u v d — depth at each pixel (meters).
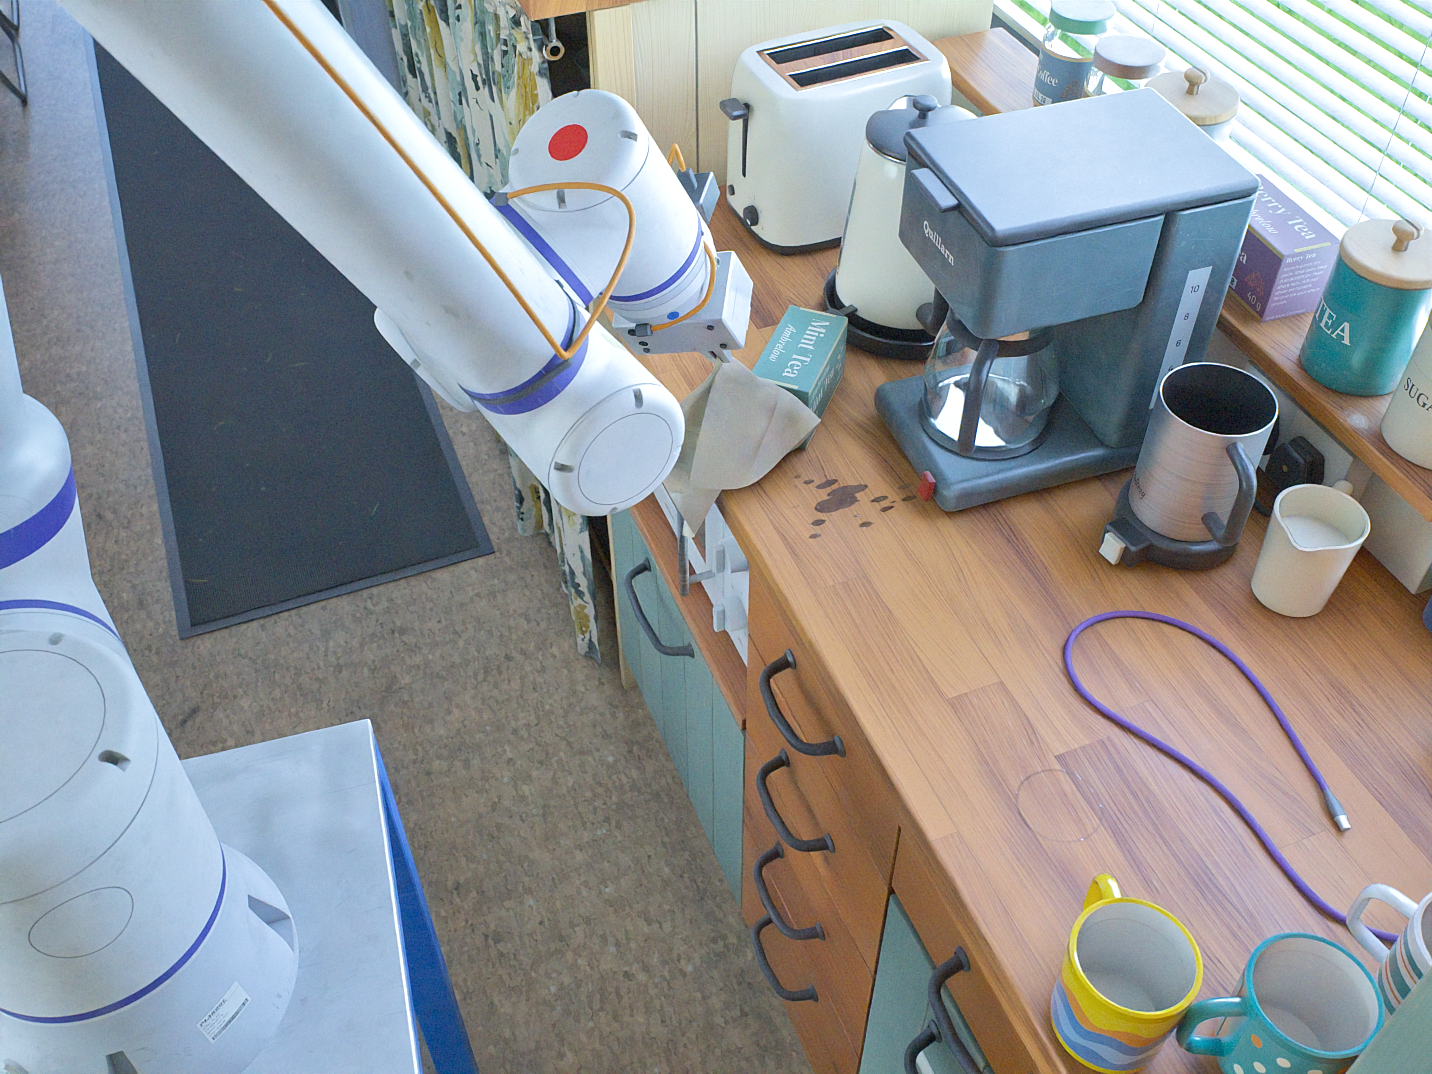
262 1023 0.883
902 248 1.347
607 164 0.902
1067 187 1.075
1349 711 1.098
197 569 2.438
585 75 1.766
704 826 1.928
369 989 0.921
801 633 1.172
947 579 1.202
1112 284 1.107
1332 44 1.243
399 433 2.696
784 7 1.566
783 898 1.595
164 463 2.637
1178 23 1.409
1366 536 1.104
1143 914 0.879
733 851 1.788
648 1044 1.828
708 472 1.232
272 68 0.602
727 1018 1.853
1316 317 1.165
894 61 1.511
